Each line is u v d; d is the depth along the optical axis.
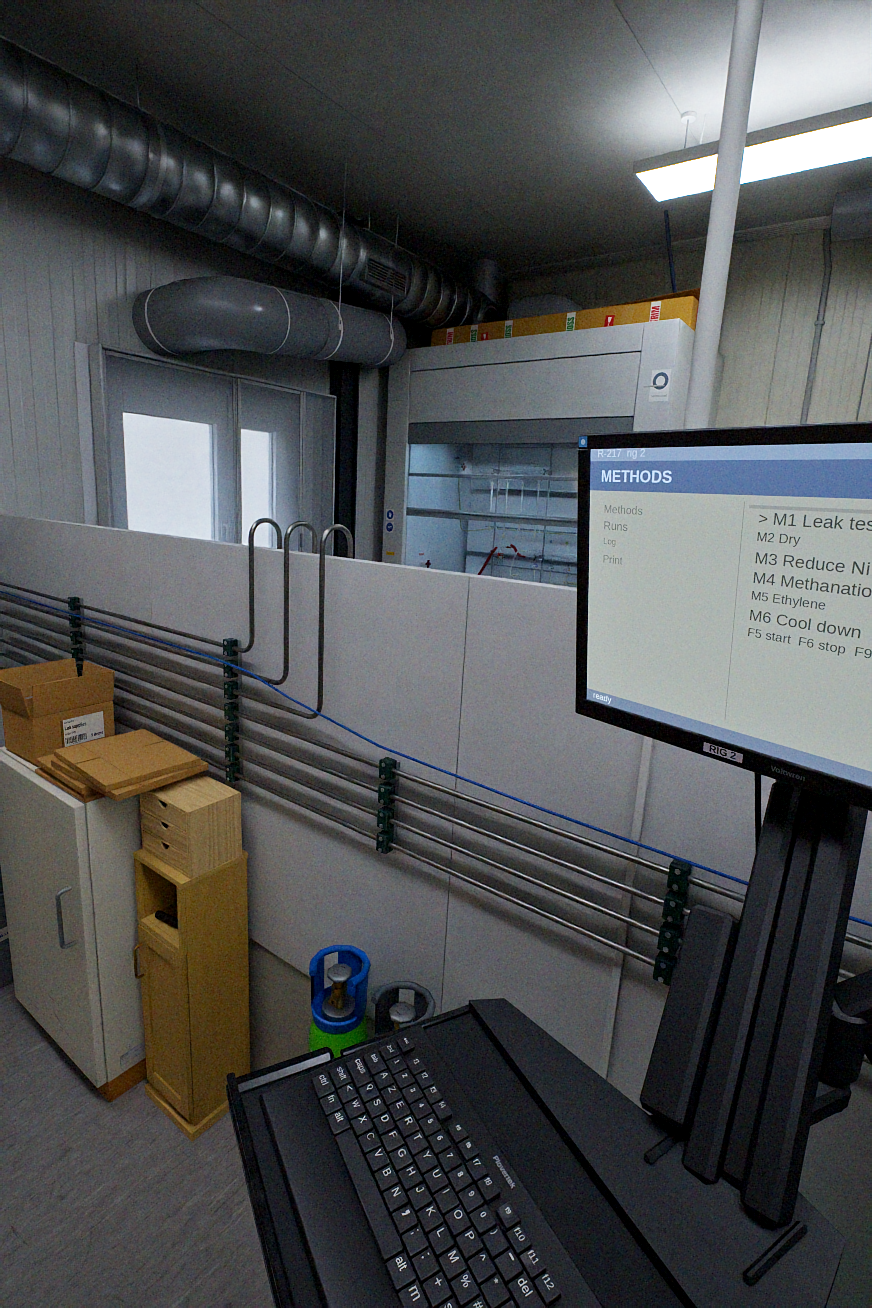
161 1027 1.842
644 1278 0.558
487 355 3.651
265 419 3.405
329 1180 0.614
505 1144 0.672
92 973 1.794
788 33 2.082
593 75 2.348
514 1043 0.782
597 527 0.780
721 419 3.775
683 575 0.712
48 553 2.314
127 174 2.357
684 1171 0.622
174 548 1.841
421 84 2.456
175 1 2.093
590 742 1.160
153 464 2.973
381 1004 1.441
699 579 0.700
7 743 1.979
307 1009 1.809
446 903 1.423
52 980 1.951
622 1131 0.667
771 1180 0.571
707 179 2.581
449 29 2.158
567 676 1.168
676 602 0.727
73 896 1.760
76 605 2.178
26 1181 1.689
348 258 3.217
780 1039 0.623
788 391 3.554
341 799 1.530
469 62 2.317
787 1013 0.631
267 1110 0.686
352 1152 0.635
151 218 2.851
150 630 1.981
